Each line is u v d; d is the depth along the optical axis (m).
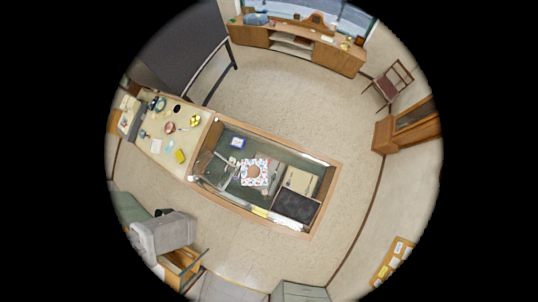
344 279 1.302
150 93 1.135
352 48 1.571
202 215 1.813
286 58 2.184
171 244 1.201
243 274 1.652
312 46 1.852
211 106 2.065
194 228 1.718
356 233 1.718
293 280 1.620
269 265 1.679
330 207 1.801
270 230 1.772
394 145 1.480
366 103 2.030
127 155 1.990
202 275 1.471
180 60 1.029
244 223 1.793
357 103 2.029
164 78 0.967
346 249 1.681
